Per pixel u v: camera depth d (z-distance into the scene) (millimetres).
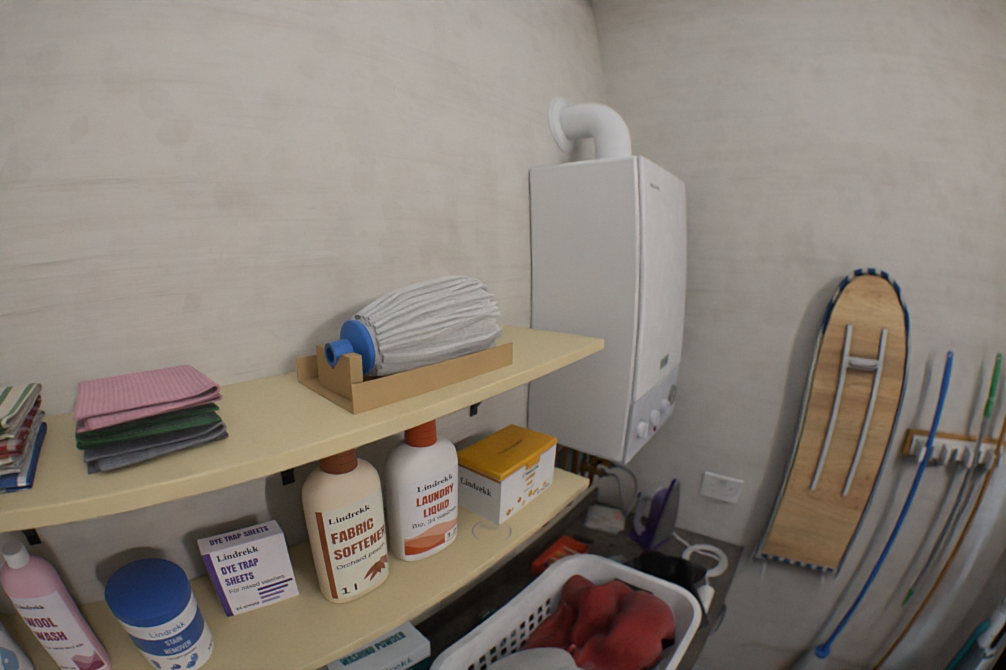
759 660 818
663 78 1086
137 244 449
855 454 672
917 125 456
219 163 511
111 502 247
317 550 482
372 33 644
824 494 738
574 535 1230
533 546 1155
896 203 576
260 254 568
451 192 806
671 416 1220
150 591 335
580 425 929
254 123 536
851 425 692
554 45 1033
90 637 269
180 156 472
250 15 496
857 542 641
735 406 1043
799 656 684
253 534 478
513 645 774
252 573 463
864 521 638
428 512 594
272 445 367
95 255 411
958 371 418
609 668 550
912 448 522
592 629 675
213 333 531
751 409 1000
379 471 747
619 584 759
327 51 594
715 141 1003
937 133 400
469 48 806
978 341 353
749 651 866
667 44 1041
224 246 531
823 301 806
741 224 987
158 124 443
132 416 295
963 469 345
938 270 480
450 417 862
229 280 541
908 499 482
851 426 692
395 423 441
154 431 314
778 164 861
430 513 597
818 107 716
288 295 604
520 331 879
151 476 286
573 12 1112
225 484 317
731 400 1053
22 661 184
